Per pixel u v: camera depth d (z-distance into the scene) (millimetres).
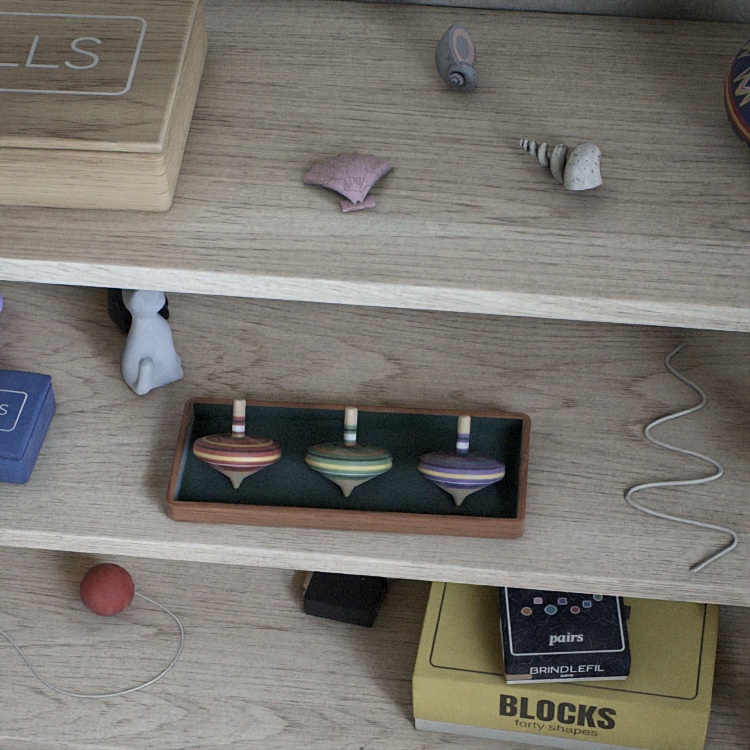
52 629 1811
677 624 1695
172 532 1498
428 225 1270
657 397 1574
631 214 1273
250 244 1263
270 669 1778
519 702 1672
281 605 1822
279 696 1759
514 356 1605
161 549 1498
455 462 1467
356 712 1747
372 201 1281
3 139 1246
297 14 1411
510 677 1647
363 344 1617
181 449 1522
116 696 1763
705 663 1669
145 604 1826
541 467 1531
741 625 1797
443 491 1511
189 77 1320
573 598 1675
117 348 1620
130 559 1860
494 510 1498
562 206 1279
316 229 1270
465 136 1324
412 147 1318
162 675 1775
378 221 1274
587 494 1513
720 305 1220
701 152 1309
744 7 1387
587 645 1645
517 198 1285
